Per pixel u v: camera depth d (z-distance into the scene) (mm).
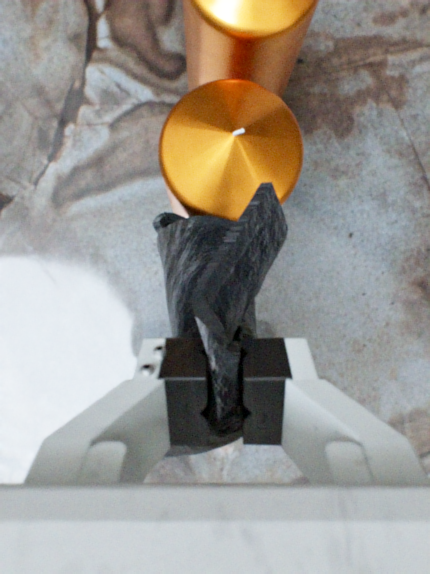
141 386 84
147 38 342
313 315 341
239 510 51
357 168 346
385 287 344
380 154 347
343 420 74
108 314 335
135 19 342
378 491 53
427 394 343
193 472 334
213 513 50
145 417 83
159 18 343
